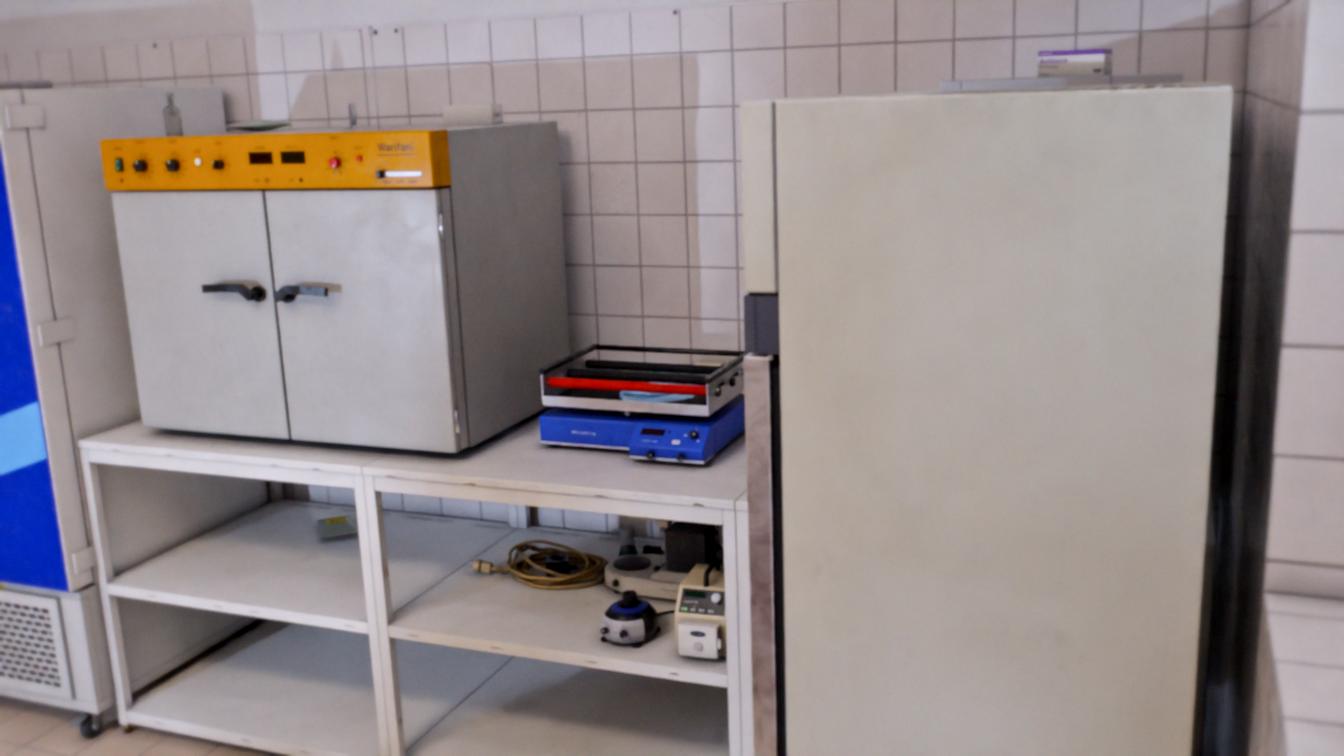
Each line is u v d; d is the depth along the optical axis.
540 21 3.627
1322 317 1.620
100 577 3.639
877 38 3.285
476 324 3.237
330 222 3.160
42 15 4.316
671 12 3.476
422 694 3.767
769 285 1.865
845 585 1.927
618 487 2.949
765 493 1.945
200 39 4.085
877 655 1.933
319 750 3.471
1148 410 1.703
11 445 3.511
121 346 3.689
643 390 3.178
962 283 1.759
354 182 3.092
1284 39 1.874
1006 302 1.742
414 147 3.007
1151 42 3.045
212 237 3.310
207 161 3.245
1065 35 3.116
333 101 3.947
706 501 2.848
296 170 3.148
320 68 3.938
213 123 3.995
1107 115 1.640
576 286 3.774
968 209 1.733
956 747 1.919
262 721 3.637
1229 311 3.115
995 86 2.625
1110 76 2.539
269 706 3.726
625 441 3.198
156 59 4.167
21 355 3.418
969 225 1.737
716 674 2.945
